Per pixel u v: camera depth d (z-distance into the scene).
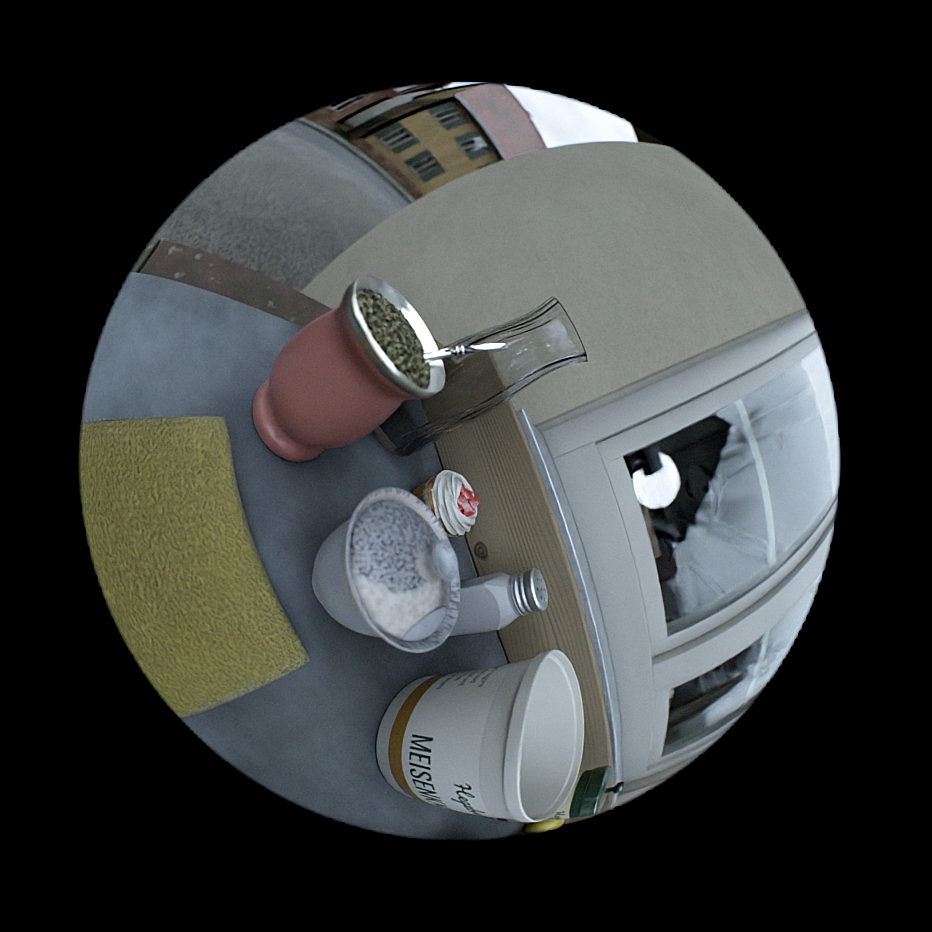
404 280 0.594
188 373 0.120
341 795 0.067
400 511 0.156
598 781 0.118
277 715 0.088
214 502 0.114
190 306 0.120
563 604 0.303
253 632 0.103
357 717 0.131
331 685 0.132
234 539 0.118
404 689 0.173
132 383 0.075
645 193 0.339
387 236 0.644
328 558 0.134
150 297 0.078
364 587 0.118
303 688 0.115
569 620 0.297
